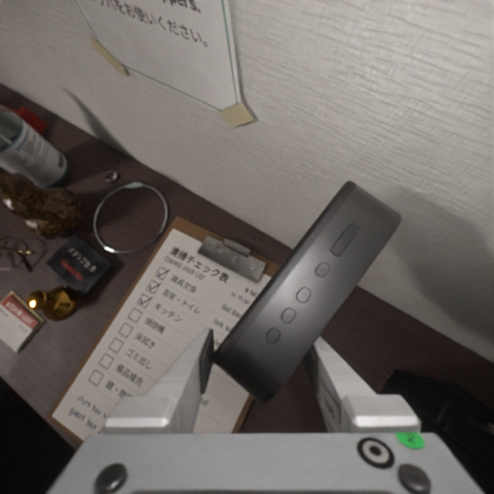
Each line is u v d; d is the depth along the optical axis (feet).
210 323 1.206
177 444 0.222
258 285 1.247
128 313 1.248
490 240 0.559
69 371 1.194
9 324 1.265
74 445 1.098
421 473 0.188
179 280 1.282
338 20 0.378
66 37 0.842
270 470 0.199
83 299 1.299
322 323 0.429
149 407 0.274
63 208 1.302
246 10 0.441
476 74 0.341
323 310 0.432
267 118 0.631
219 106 0.682
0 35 1.138
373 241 0.447
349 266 0.442
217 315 1.216
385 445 0.216
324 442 0.221
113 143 1.550
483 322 0.865
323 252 0.448
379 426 0.251
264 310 0.436
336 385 0.324
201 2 0.465
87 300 1.296
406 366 1.104
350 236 0.448
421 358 1.109
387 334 1.149
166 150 1.171
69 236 1.418
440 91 0.380
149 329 1.217
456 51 0.333
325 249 0.449
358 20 0.364
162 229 1.379
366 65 0.407
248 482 0.190
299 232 1.100
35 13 0.826
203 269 1.292
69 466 0.205
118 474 0.192
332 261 0.445
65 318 1.269
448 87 0.371
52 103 1.569
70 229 1.351
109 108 1.135
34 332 1.258
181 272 1.295
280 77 0.514
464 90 0.363
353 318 1.180
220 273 1.279
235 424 1.072
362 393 0.308
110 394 1.140
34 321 1.260
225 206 1.360
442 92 0.380
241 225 1.366
